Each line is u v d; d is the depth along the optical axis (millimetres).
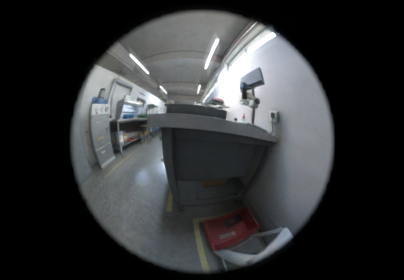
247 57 259
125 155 878
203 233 182
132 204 206
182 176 330
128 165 691
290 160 159
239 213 349
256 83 249
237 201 531
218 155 324
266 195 260
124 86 539
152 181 661
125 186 334
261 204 254
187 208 450
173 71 1797
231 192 477
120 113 732
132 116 1085
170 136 215
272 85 215
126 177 463
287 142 203
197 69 1806
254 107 362
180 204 358
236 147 330
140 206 251
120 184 294
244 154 356
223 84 1189
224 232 170
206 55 855
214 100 1237
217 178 374
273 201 162
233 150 332
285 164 196
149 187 549
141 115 1450
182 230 190
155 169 907
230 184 580
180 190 671
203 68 1718
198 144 292
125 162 706
